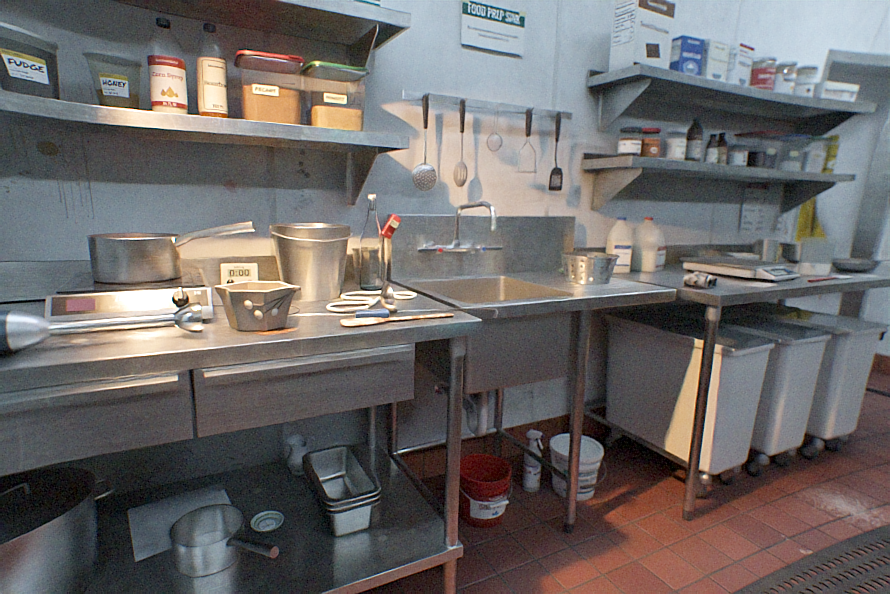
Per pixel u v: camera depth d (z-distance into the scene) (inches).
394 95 74.44
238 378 40.36
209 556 50.92
